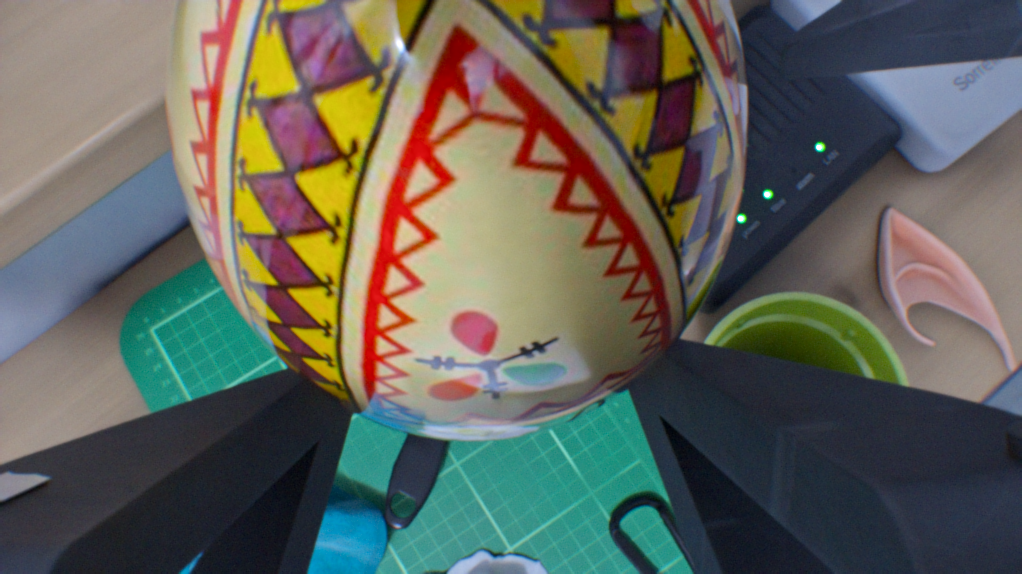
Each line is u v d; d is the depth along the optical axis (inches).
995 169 18.88
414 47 2.13
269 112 2.32
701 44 2.56
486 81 2.17
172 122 2.83
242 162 2.47
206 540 3.22
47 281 17.03
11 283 16.27
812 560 3.83
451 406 3.19
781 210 17.26
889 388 3.28
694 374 3.86
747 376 3.71
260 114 2.34
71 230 16.24
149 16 5.64
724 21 2.75
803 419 3.02
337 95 2.21
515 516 16.79
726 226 3.21
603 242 2.57
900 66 5.32
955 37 5.06
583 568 16.52
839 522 2.57
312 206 2.42
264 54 2.26
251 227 2.62
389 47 2.14
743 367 3.88
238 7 2.29
